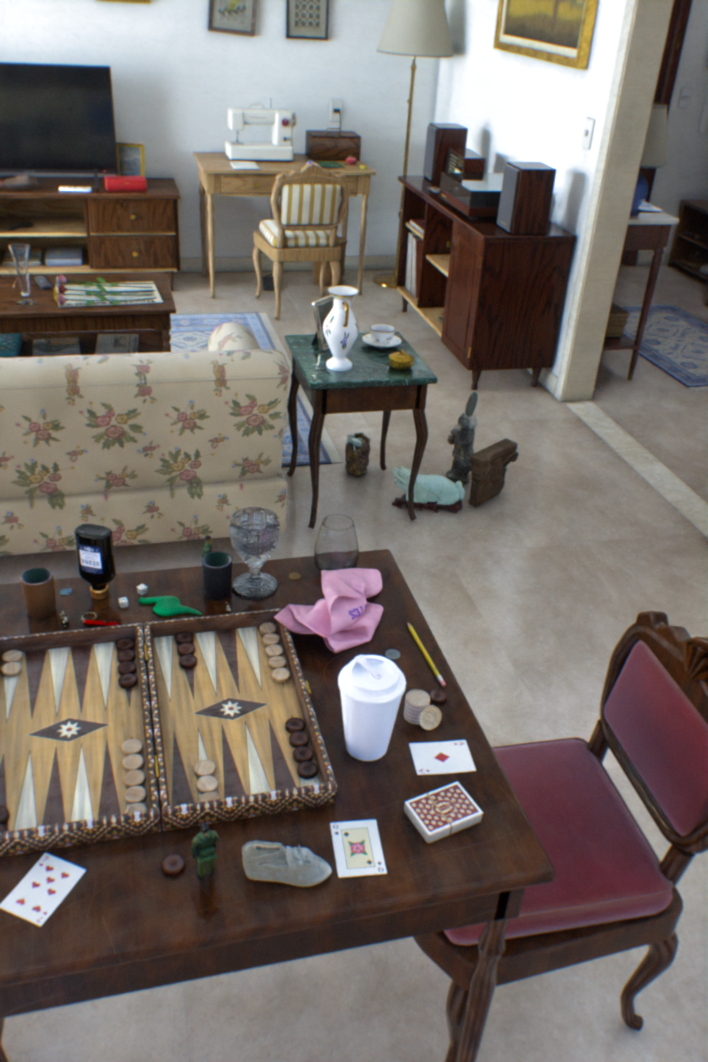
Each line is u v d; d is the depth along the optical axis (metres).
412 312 5.492
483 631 2.861
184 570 1.754
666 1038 1.786
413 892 1.171
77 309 3.890
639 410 4.422
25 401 2.595
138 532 2.924
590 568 3.204
